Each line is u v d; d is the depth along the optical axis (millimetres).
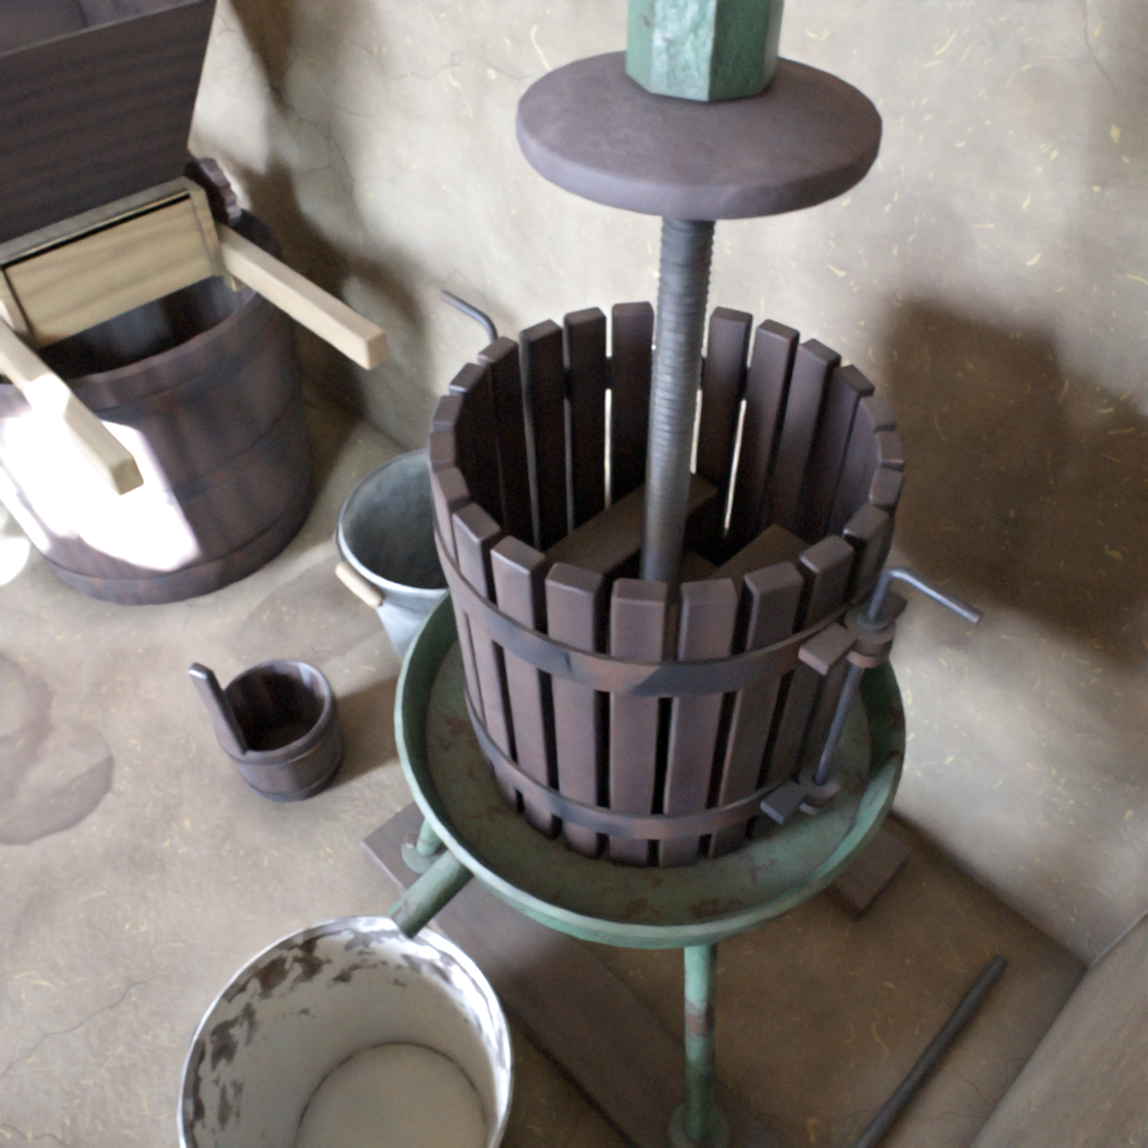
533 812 740
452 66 1104
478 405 650
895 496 559
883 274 833
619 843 711
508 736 688
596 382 731
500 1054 855
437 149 1210
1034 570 877
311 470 1621
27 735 1335
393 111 1237
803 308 917
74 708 1367
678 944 698
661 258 525
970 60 682
